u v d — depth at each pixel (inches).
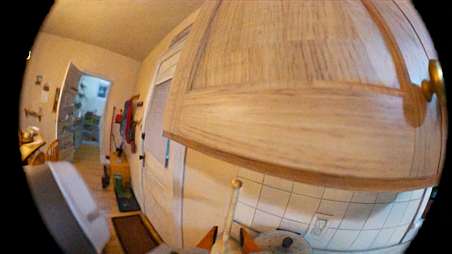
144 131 48.18
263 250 7.74
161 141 33.58
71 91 34.72
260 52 4.22
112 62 72.71
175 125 6.50
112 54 70.26
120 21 38.19
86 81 82.07
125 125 68.51
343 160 2.22
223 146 4.40
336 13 2.38
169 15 44.50
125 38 56.43
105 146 75.94
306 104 3.02
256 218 15.27
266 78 4.16
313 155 2.72
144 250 22.53
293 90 3.27
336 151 2.38
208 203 21.20
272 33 3.93
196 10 42.94
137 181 53.07
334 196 10.13
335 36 2.53
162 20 47.49
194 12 43.79
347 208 8.52
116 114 83.57
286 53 3.66
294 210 12.62
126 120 65.54
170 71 40.88
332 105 2.59
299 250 6.88
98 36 41.98
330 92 2.64
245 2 5.16
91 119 92.82
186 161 26.55
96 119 103.10
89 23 24.51
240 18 5.10
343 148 2.27
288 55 3.63
